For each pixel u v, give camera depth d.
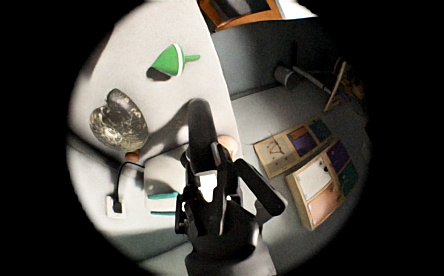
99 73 0.059
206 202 0.107
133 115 0.127
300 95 0.937
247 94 1.143
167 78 0.137
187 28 0.079
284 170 0.597
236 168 0.083
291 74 0.780
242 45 0.703
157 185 0.230
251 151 0.772
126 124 0.124
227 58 0.806
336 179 0.305
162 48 0.093
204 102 0.172
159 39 0.079
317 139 0.607
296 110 0.846
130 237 0.130
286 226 0.381
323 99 0.800
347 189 0.214
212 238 0.054
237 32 0.578
